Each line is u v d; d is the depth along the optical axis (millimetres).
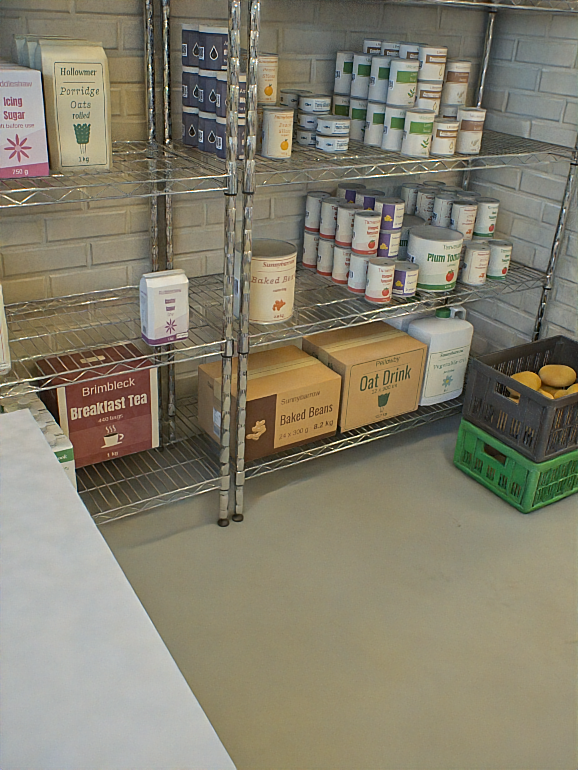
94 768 430
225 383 1804
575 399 1997
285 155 1759
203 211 2091
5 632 516
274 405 1959
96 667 494
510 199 2455
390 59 1907
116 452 1966
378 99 1951
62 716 459
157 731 454
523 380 2187
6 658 496
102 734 450
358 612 1740
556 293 2377
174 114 1931
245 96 1541
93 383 1845
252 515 2046
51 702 468
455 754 1421
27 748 439
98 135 1515
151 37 1782
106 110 1504
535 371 2356
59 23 1697
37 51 1434
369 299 2031
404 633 1690
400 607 1762
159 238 2052
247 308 1745
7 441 733
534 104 2304
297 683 1548
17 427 757
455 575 1874
